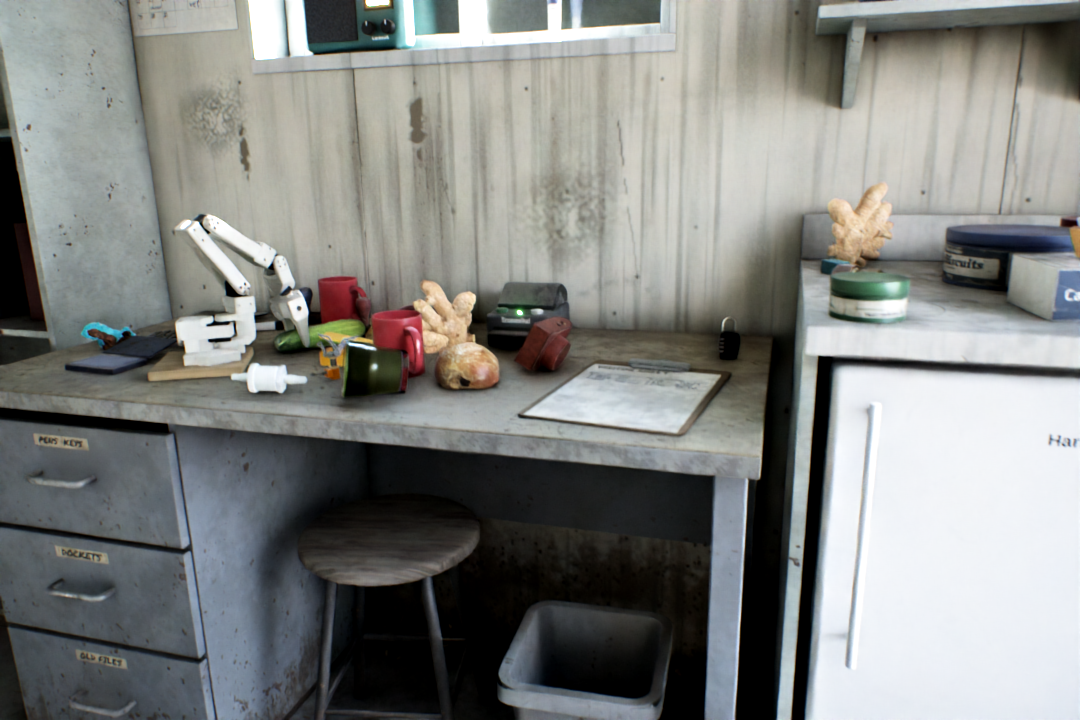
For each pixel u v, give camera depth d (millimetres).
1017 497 913
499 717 1606
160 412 1174
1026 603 940
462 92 1584
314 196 1738
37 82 1552
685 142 1485
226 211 1814
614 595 1774
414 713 1377
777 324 1521
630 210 1546
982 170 1356
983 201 1367
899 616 989
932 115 1357
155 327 1709
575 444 992
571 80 1516
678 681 1705
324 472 1645
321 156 1709
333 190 1722
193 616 1295
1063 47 1279
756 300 1521
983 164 1353
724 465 942
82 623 1374
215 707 1360
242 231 1815
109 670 1385
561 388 1191
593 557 1765
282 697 1548
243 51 1700
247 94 1723
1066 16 1218
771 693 1662
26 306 1842
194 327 1328
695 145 1481
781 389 1550
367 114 1654
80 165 1657
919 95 1355
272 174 1754
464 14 1662
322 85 1667
